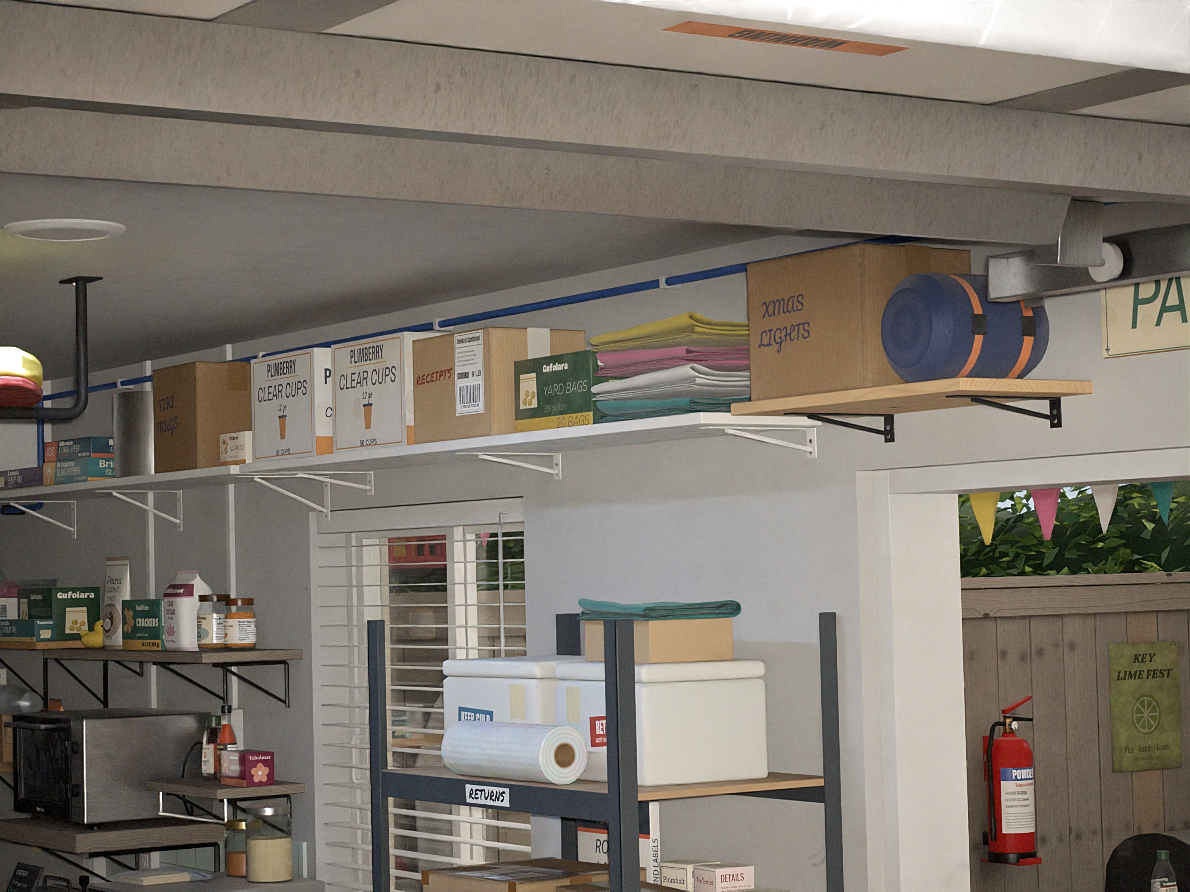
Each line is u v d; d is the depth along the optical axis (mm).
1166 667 8650
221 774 5881
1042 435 3890
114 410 6101
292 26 1767
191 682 6105
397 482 5512
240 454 5623
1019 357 3787
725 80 1986
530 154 2526
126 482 5995
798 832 4370
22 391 4369
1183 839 7786
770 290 4052
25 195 3777
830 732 4265
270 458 5422
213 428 5746
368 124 1835
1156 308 3682
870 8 297
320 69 1801
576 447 4784
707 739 4223
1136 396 3730
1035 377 3903
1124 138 2228
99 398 6832
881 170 2102
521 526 5342
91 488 6167
